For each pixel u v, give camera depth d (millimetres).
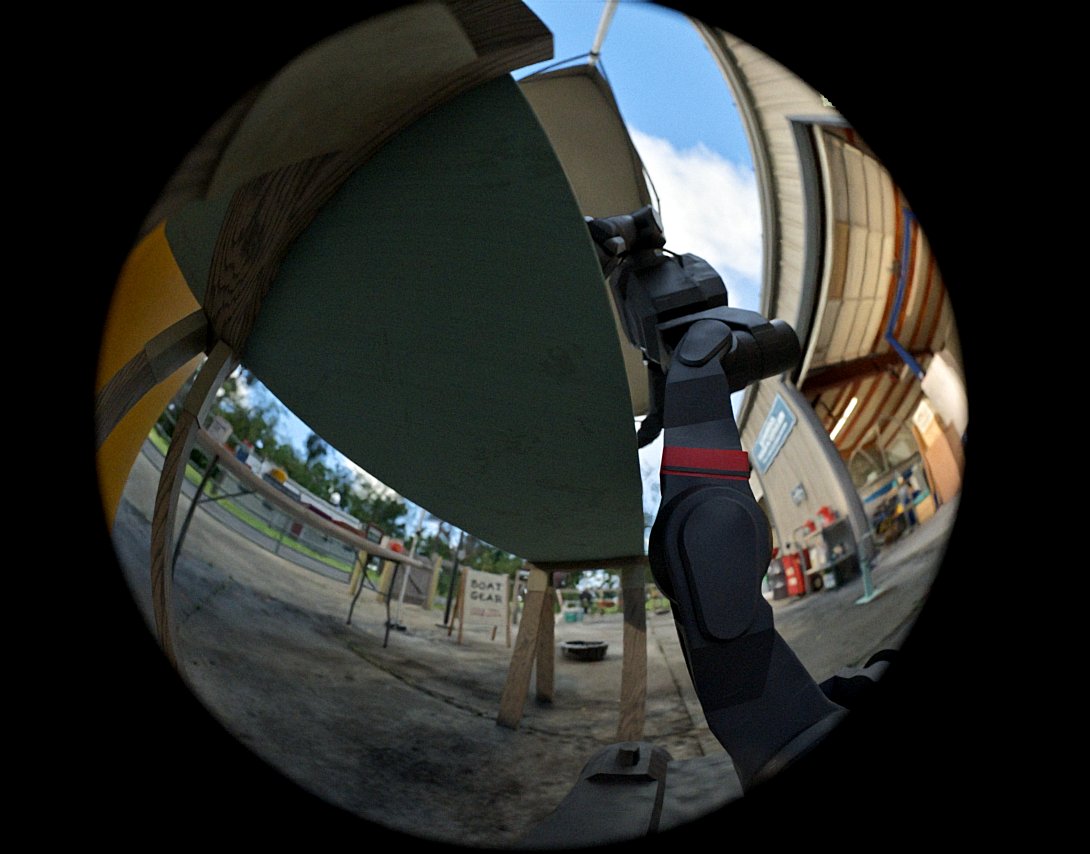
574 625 4585
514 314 195
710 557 164
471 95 64
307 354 233
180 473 101
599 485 408
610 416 278
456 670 1023
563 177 112
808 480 2105
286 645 454
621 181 1058
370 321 202
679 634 209
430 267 165
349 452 410
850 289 1285
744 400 3750
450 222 139
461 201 127
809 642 410
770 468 3221
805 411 2162
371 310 193
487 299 186
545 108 729
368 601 2833
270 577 1313
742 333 344
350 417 323
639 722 351
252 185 51
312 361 242
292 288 165
